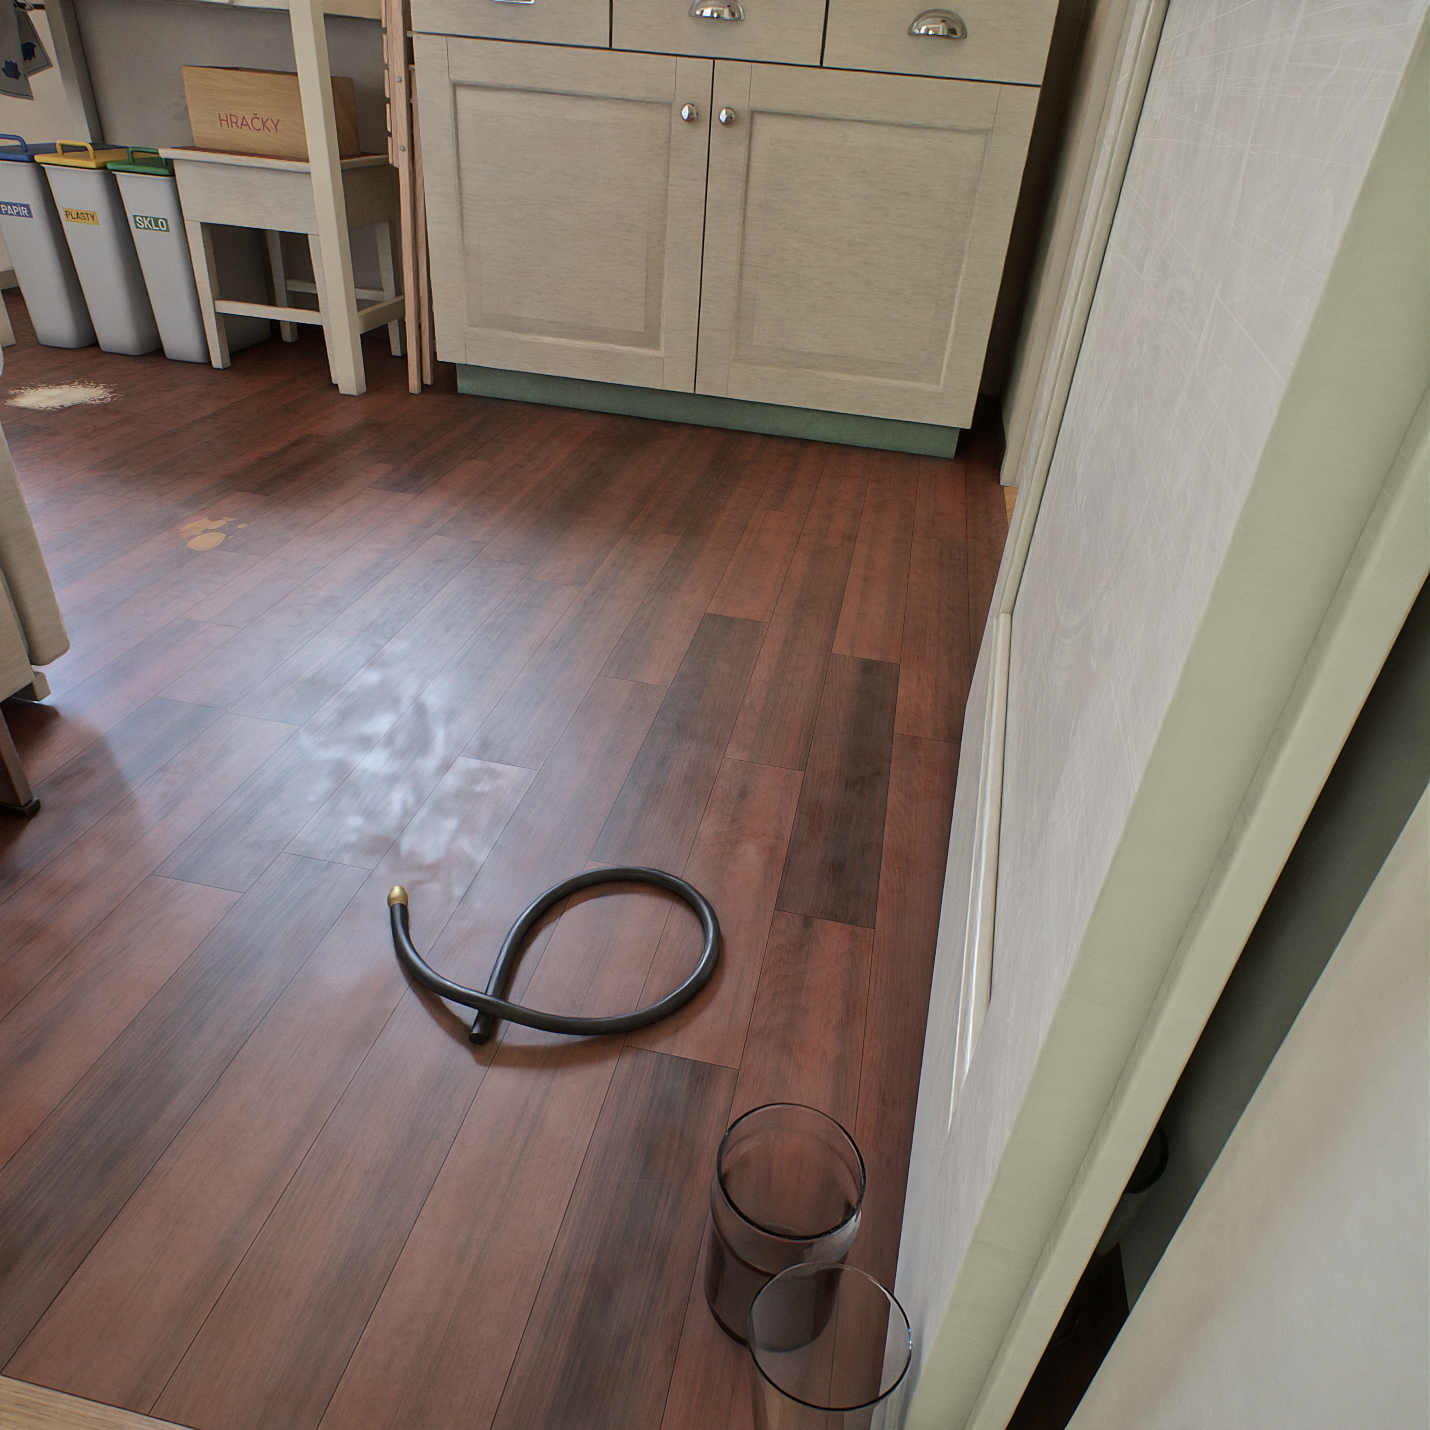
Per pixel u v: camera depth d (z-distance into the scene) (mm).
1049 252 1959
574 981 889
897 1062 842
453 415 2217
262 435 2018
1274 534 241
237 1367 614
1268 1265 269
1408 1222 214
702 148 1946
